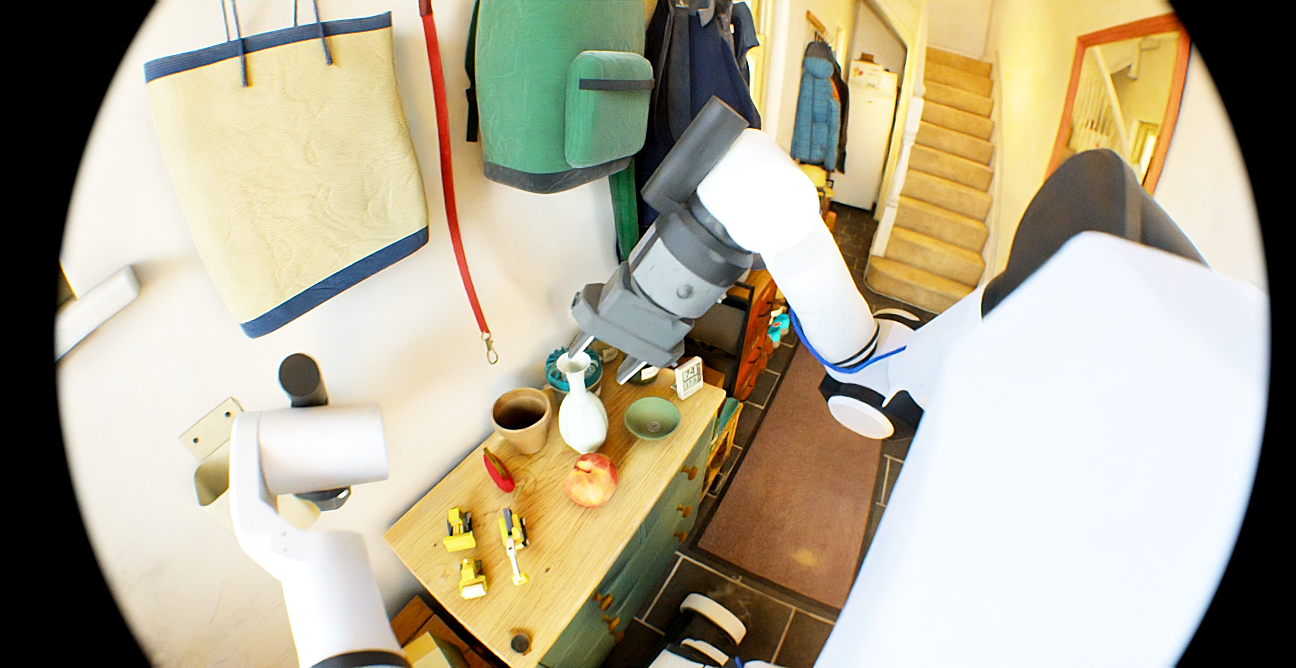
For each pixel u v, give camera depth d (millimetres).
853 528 1250
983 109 2572
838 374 390
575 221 810
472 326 656
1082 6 911
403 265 497
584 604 561
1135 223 91
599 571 548
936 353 274
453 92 458
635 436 769
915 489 78
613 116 476
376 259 368
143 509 192
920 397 308
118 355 168
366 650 143
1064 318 65
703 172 277
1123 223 93
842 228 3682
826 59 1903
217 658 253
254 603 335
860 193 4121
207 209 190
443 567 522
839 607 1023
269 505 179
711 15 687
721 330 1273
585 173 541
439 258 550
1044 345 66
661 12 695
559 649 531
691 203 301
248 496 154
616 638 775
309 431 209
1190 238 478
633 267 325
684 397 845
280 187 244
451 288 590
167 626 189
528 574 533
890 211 2472
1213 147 339
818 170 2104
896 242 2563
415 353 562
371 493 537
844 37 3030
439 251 546
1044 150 1542
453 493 636
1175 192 532
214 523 287
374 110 300
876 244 2653
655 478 692
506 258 676
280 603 379
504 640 445
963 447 67
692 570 1156
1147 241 94
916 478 85
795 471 1464
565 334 916
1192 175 446
